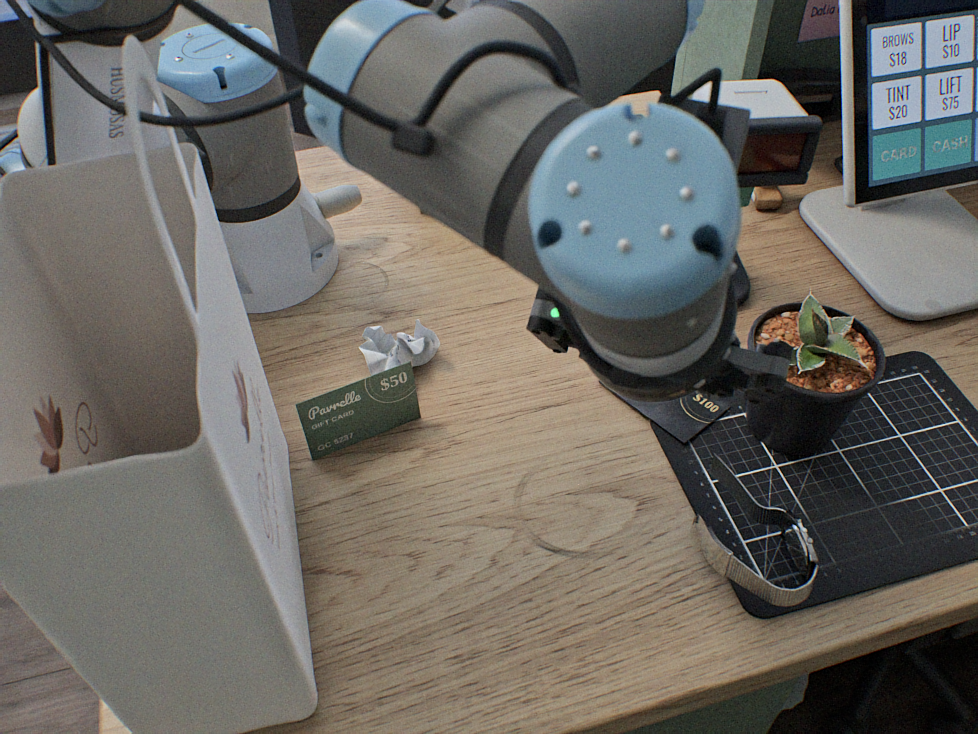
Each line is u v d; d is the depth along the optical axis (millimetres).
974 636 1301
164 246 307
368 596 537
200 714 450
